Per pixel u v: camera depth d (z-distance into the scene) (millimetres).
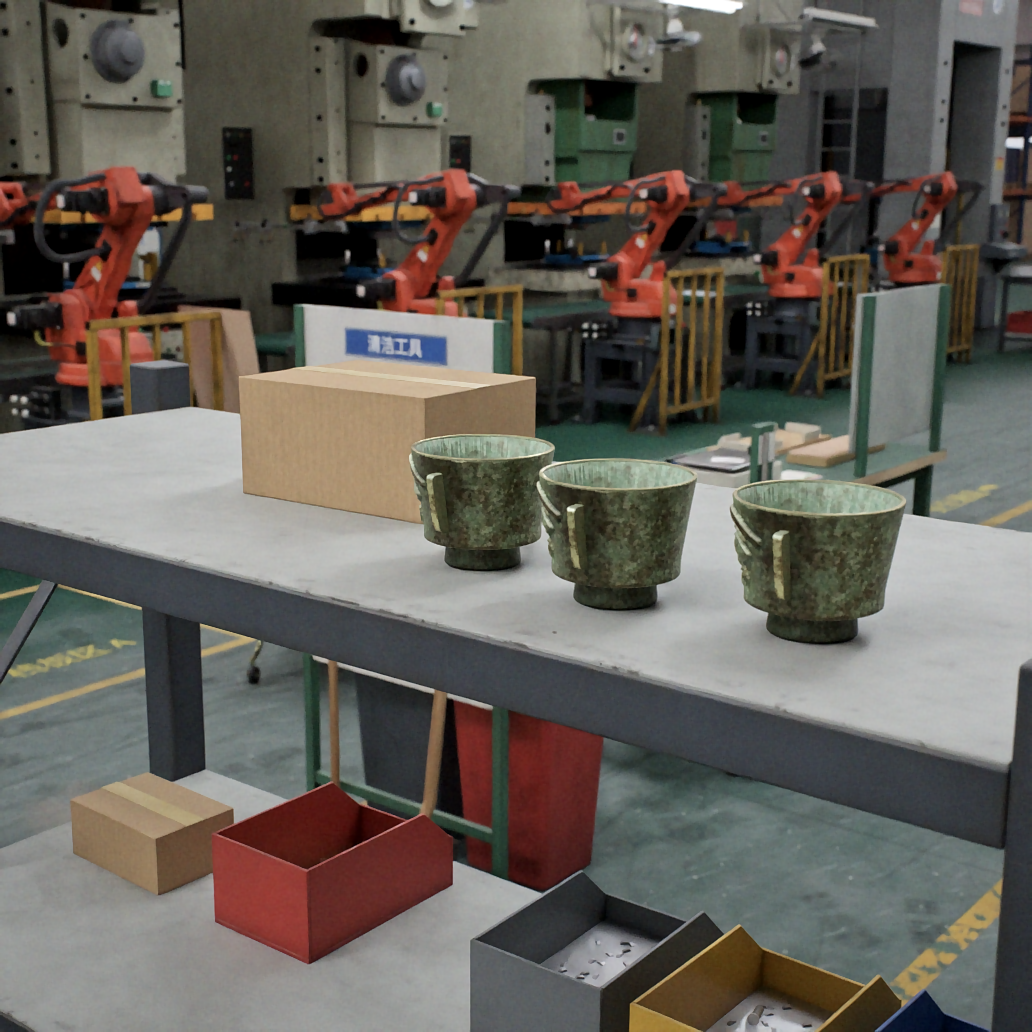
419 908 1207
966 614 754
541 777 3855
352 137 10549
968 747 580
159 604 870
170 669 1436
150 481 1067
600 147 12384
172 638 1431
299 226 9819
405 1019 1050
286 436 995
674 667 671
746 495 732
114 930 1172
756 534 693
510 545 819
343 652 780
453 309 9252
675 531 745
